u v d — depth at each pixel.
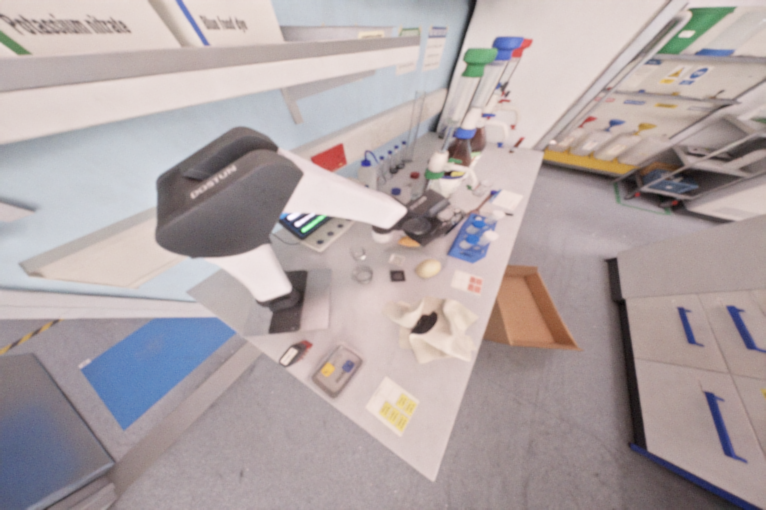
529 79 0.803
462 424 0.880
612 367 1.030
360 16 0.422
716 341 0.781
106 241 0.274
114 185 0.275
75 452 0.768
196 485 0.761
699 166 1.559
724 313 0.807
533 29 0.689
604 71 0.705
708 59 1.316
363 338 0.397
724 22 1.289
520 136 0.998
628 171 2.230
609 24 0.613
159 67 0.110
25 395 0.865
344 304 0.446
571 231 1.713
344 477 0.776
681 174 1.855
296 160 0.142
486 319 0.424
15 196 0.219
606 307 1.250
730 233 0.949
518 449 0.829
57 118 0.094
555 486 0.763
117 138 0.253
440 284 0.481
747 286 0.799
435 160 0.421
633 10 0.576
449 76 0.973
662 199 2.035
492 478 0.775
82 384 0.973
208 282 0.482
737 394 0.669
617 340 1.119
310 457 0.811
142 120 0.261
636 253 1.304
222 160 0.131
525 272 1.297
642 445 0.819
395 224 0.289
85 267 0.267
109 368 1.016
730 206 1.618
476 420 0.889
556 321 1.101
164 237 0.107
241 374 1.003
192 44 0.147
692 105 1.631
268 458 0.809
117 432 0.859
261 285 0.260
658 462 0.739
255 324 0.400
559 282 1.371
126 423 0.877
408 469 0.790
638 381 0.905
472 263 0.522
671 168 1.894
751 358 0.689
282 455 0.815
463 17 0.759
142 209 0.315
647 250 1.252
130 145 0.265
